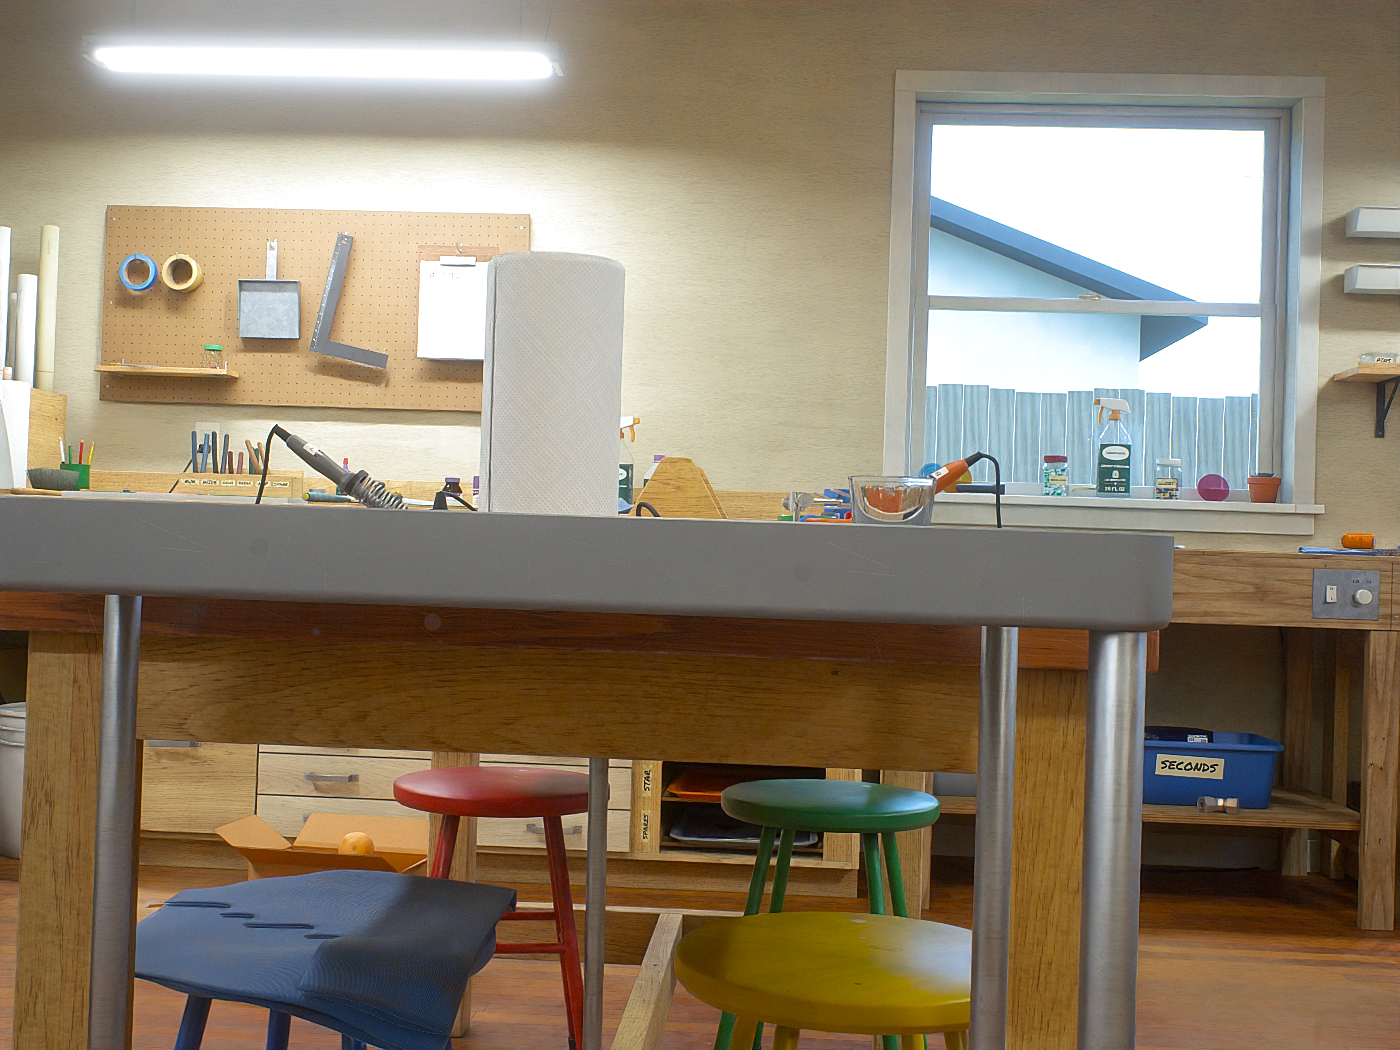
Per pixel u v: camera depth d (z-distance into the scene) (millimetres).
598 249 4582
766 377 4547
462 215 4581
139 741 1315
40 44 4689
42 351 4554
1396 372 4249
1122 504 4443
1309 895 4104
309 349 4561
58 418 4569
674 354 4564
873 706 1234
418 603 705
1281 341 4566
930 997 1349
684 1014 2876
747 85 4566
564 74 4163
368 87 4630
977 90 4513
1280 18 4482
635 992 2211
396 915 1561
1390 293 4424
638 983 2257
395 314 4587
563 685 1248
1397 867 3856
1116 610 684
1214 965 3354
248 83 4651
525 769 2618
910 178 4520
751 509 4515
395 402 4583
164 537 709
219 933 1476
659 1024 2247
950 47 4534
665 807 4513
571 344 1288
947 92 4533
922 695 1232
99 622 1220
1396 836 3868
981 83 4513
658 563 696
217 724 1264
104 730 1131
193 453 4353
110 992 1128
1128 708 693
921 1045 1588
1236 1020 2954
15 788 4016
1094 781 698
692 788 4051
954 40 4534
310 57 4082
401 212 4592
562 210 4590
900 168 4522
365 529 704
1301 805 4026
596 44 4593
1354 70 4467
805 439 4538
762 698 1239
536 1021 2804
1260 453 4567
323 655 1260
